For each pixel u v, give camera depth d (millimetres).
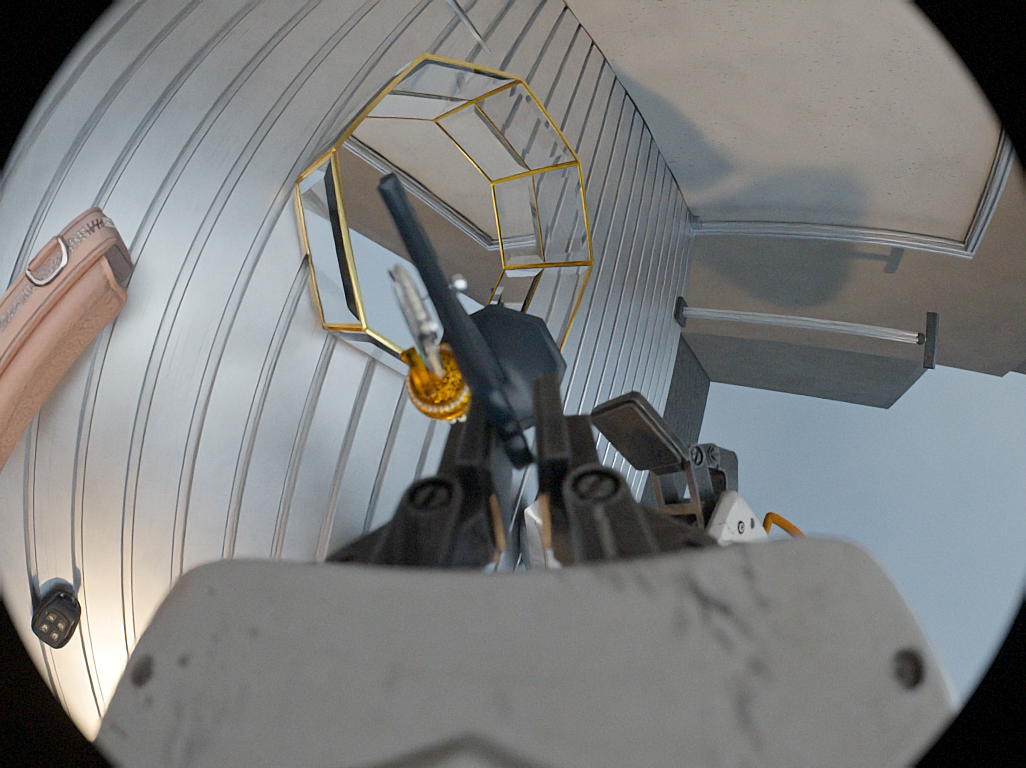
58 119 92
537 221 481
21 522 108
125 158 155
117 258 125
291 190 260
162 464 210
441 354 155
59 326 88
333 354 315
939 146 338
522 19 403
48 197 111
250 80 203
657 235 792
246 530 266
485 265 426
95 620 148
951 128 285
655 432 157
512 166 433
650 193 749
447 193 371
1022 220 297
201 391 241
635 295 733
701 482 164
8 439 79
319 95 252
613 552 55
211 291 228
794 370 3494
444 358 154
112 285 113
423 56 239
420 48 309
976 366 907
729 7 362
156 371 211
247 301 252
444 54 332
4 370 66
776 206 789
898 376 2516
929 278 725
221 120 198
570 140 520
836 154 537
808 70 401
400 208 83
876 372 2671
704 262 1288
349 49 256
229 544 263
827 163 576
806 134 536
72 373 150
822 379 3407
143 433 205
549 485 78
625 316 709
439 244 376
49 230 116
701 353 4043
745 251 1119
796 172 655
